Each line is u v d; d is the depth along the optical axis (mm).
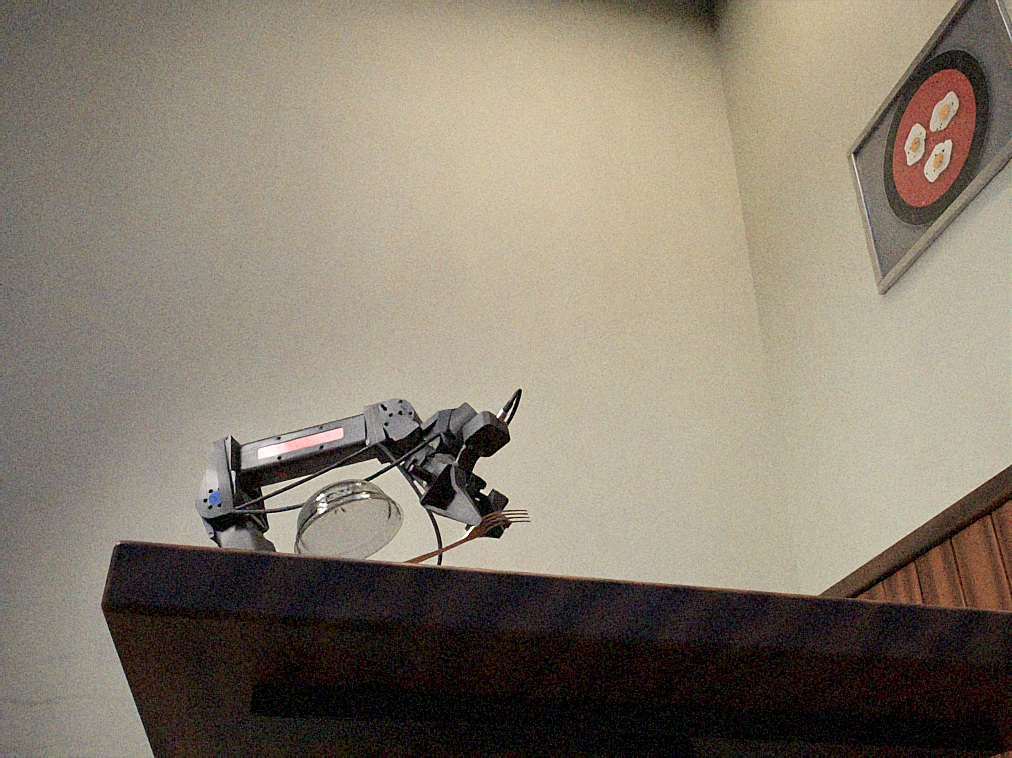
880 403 1716
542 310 2101
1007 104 1475
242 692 662
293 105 2229
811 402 1951
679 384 2087
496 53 2472
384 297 2024
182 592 531
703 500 1957
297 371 1892
